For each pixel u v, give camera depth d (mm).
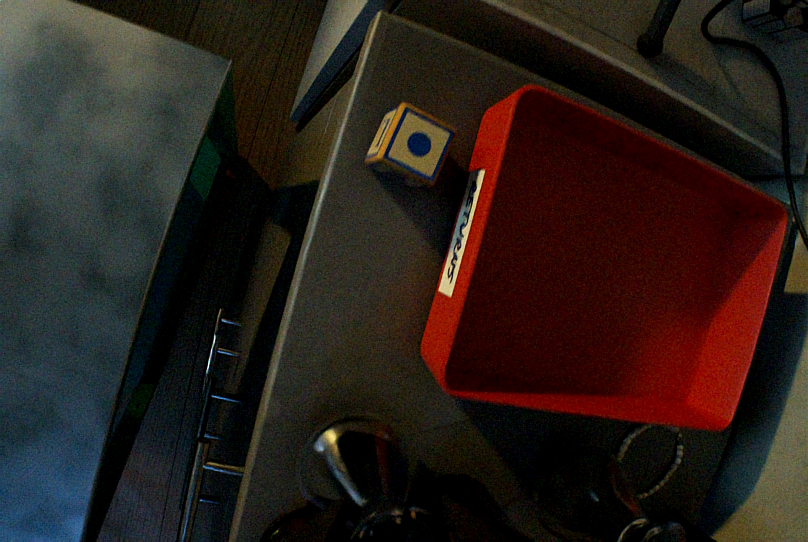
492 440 352
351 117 303
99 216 332
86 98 321
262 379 443
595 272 355
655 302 373
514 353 345
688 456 408
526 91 277
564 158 340
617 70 353
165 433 1061
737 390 352
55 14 308
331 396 318
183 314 1049
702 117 379
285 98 1057
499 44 377
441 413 339
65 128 320
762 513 385
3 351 322
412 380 331
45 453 336
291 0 1036
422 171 282
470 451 348
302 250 315
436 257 326
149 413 1048
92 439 345
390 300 321
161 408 1054
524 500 365
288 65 1051
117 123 329
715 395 368
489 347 339
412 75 310
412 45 308
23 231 319
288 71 1052
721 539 411
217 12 999
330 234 308
